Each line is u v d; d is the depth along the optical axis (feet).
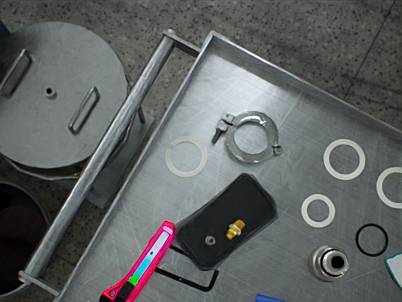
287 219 2.980
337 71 5.850
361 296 2.912
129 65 5.831
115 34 5.891
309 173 3.027
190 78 3.058
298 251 2.950
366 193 3.011
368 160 3.044
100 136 4.262
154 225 2.964
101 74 4.352
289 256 2.944
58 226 2.908
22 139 4.251
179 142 3.041
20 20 5.905
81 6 5.944
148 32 5.901
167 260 2.932
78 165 4.446
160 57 3.085
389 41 5.919
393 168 3.034
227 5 5.969
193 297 2.899
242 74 3.124
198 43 5.886
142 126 5.693
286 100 3.100
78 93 4.322
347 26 5.944
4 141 4.246
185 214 2.977
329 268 2.717
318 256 2.838
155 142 3.046
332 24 5.945
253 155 2.983
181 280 2.895
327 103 3.089
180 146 3.044
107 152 2.993
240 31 5.917
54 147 4.242
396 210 2.996
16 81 4.334
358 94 5.808
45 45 4.390
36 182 5.594
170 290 2.904
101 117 4.290
